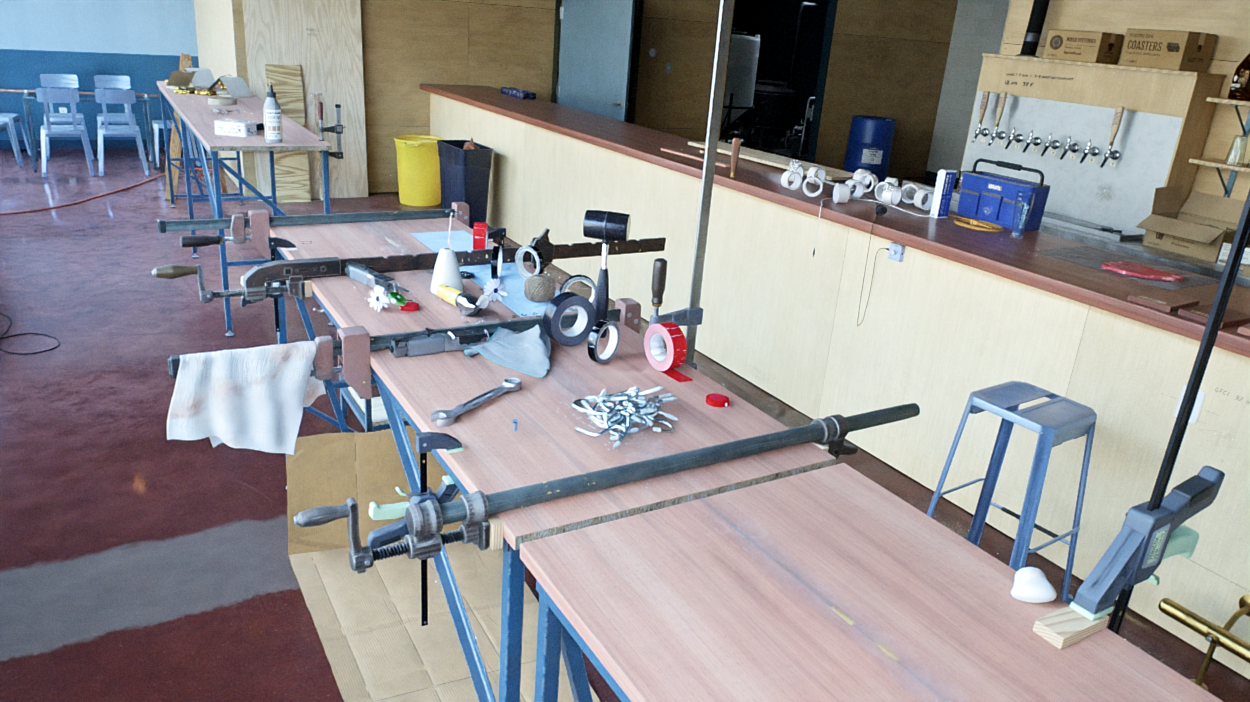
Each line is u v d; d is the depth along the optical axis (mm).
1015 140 5484
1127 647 1219
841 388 4258
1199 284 3206
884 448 4060
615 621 1192
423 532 1341
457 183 7245
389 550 1346
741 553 1370
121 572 2887
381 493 3111
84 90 9863
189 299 5459
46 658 2494
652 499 1505
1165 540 1270
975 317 3546
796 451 1719
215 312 5276
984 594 1314
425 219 3332
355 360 2005
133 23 9888
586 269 6383
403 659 2592
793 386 4562
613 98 9050
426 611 1708
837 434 1772
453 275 2468
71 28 9609
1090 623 1234
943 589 1319
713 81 2039
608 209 6006
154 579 2867
